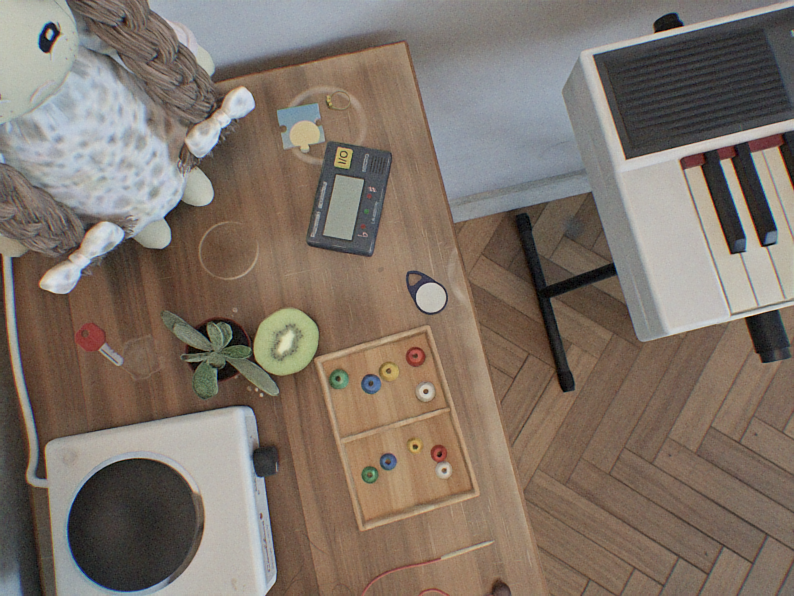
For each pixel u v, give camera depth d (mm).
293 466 558
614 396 1298
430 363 568
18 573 550
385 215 594
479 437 561
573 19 700
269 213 594
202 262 587
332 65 618
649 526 1258
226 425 506
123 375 571
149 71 379
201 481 500
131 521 488
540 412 1293
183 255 588
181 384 569
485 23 667
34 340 576
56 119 375
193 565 490
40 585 575
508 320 1324
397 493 550
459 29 666
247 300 581
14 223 379
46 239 403
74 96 375
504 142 1010
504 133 974
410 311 579
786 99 547
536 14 673
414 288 580
